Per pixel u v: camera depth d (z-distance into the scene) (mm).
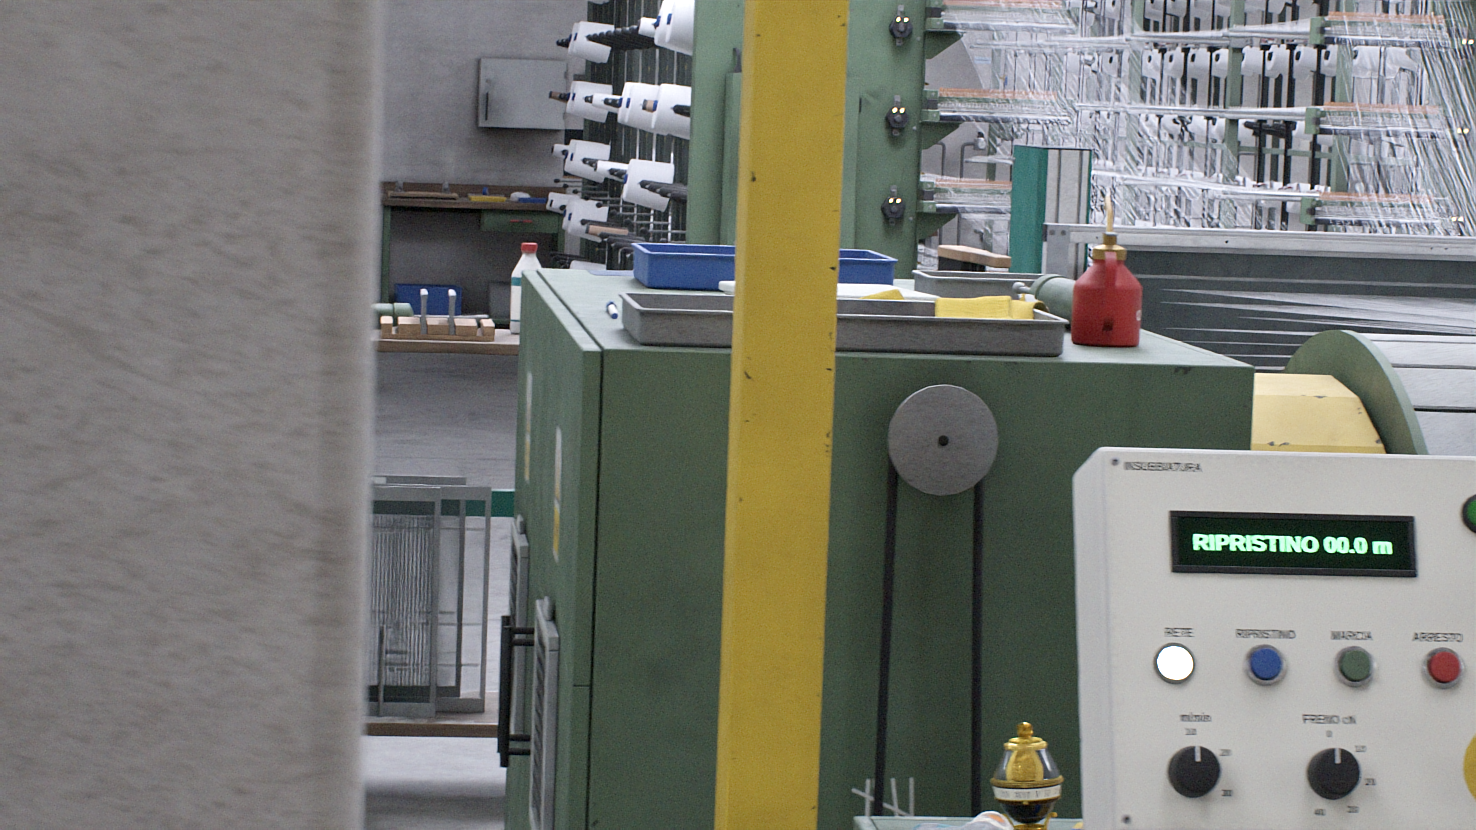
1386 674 2376
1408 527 2403
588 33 14791
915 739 3584
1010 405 3560
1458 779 2363
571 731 3545
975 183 9834
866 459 3549
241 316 884
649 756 3555
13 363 879
